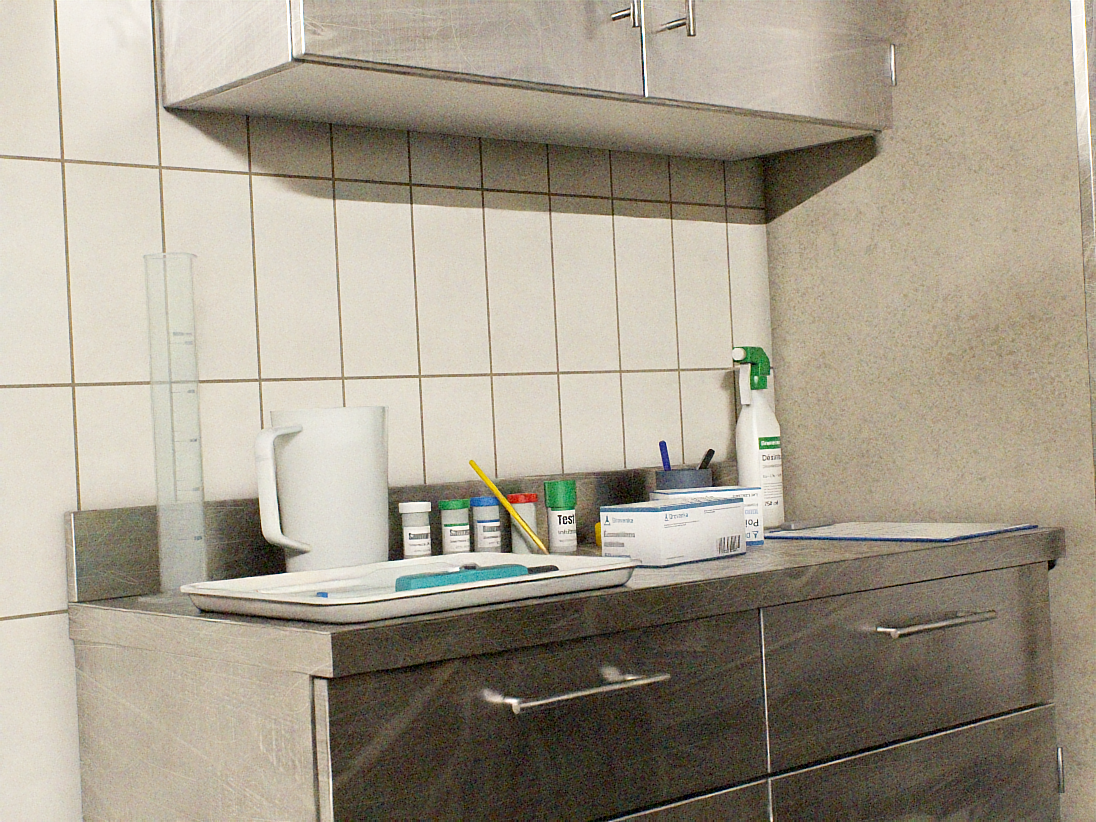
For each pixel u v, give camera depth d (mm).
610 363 2408
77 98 1885
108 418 1895
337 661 1465
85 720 1840
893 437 2466
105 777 1808
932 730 2084
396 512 2125
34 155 1849
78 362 1874
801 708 1899
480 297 2256
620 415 2418
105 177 1903
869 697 1979
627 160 2445
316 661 1479
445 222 2221
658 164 2487
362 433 1900
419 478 2178
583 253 2382
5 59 1831
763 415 2453
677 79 2091
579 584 1690
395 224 2167
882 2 2369
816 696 1916
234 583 1744
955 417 2383
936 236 2398
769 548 2114
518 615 1601
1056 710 2275
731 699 1824
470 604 1598
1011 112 2298
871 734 1979
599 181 2407
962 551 2072
